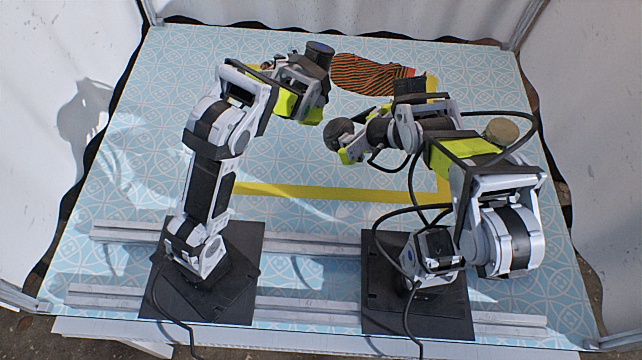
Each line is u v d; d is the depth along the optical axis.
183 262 0.673
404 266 0.680
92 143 1.913
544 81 1.054
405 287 0.675
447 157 0.481
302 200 0.882
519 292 0.793
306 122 0.757
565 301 0.787
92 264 0.788
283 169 0.923
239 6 1.148
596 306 1.596
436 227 0.625
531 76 1.097
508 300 0.783
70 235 0.818
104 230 0.784
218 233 0.642
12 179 0.707
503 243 0.411
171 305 0.708
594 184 0.837
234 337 0.730
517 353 0.735
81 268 0.783
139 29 1.133
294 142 0.965
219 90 0.561
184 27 1.169
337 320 0.712
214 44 1.136
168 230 0.610
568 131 0.916
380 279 0.739
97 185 0.881
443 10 1.098
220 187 0.571
